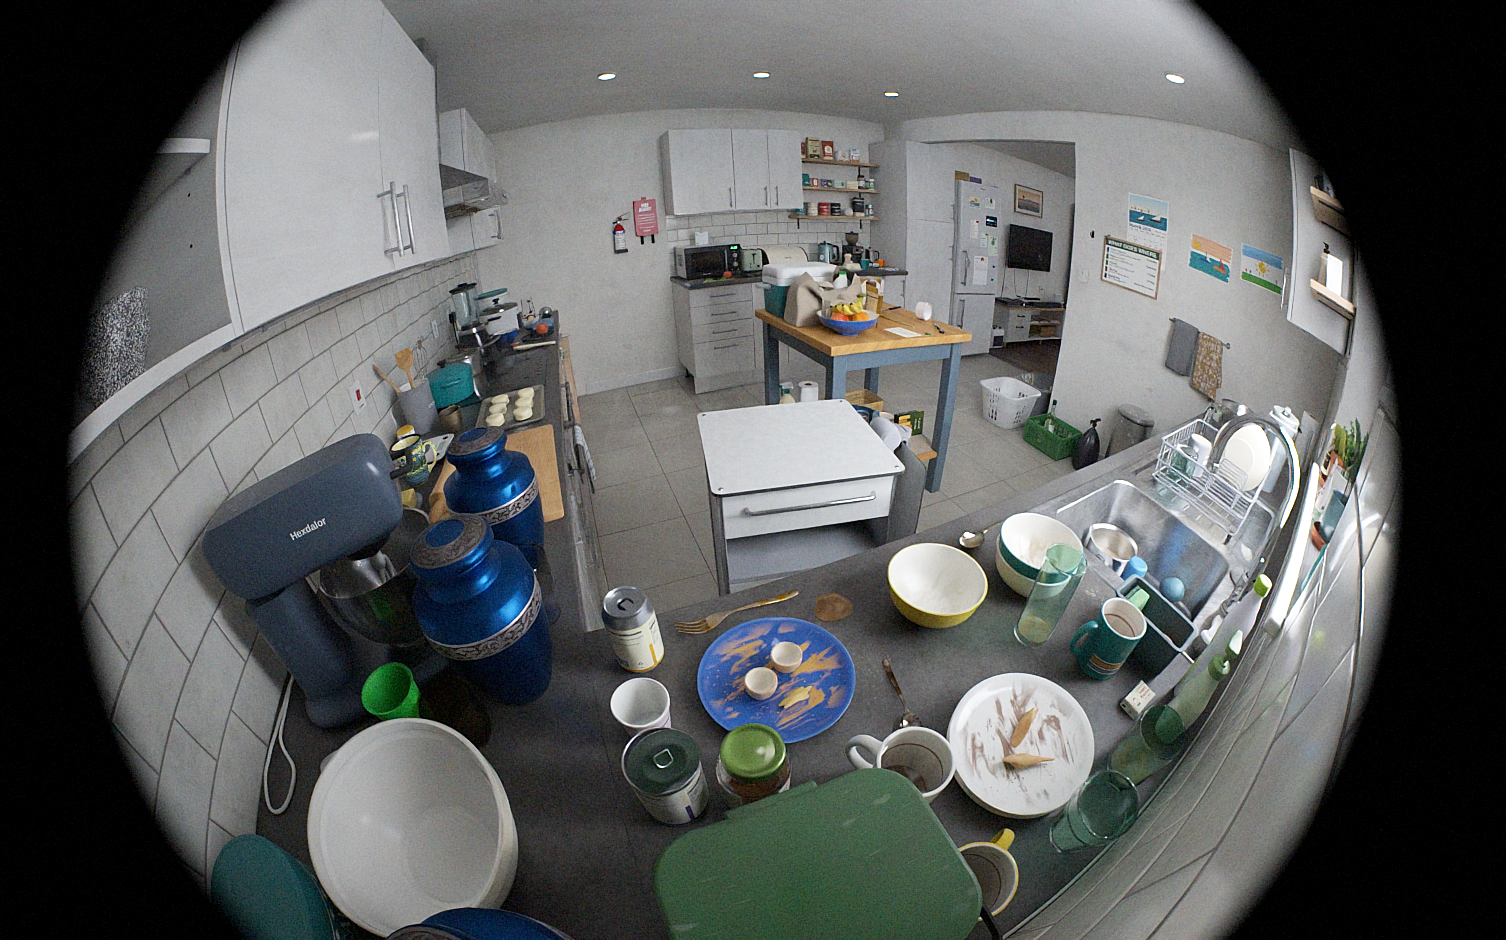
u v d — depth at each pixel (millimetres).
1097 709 464
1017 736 438
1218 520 737
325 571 517
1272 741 118
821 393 3739
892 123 3426
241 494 397
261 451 593
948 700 530
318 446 830
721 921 209
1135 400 2223
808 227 3913
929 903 202
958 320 4193
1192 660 468
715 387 3887
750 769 383
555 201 3117
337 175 452
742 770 382
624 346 3953
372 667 543
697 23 1352
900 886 217
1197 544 709
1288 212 716
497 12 882
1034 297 5237
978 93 2047
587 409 3751
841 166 3682
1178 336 1732
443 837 369
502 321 2341
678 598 1968
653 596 1983
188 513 357
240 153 192
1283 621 284
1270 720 143
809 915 209
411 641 585
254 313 299
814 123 3386
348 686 506
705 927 205
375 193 620
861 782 290
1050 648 567
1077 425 2748
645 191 3320
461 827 385
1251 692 250
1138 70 848
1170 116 1120
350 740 354
